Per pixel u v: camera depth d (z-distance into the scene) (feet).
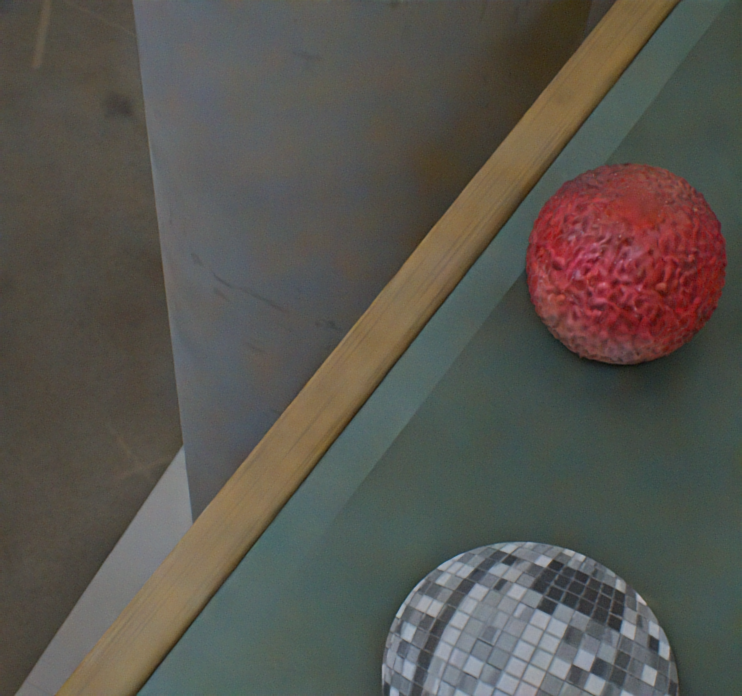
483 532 0.976
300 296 1.765
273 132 1.532
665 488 0.996
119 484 4.065
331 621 0.945
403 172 1.567
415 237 1.670
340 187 1.582
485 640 0.929
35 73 4.687
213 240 1.756
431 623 0.932
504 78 1.500
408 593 0.955
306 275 1.727
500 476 0.995
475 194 1.098
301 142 1.532
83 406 4.168
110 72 4.702
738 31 1.179
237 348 1.925
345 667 0.931
